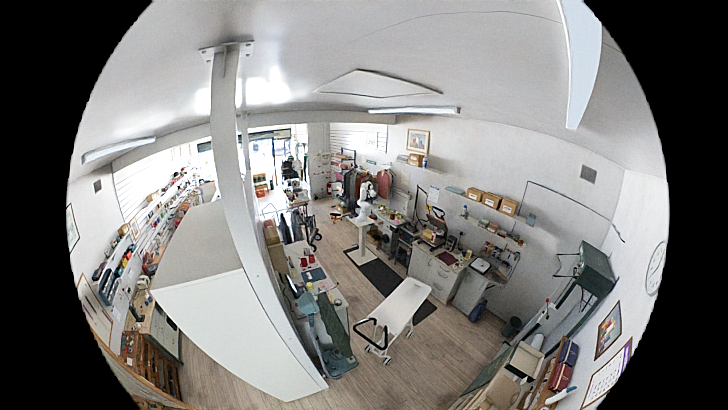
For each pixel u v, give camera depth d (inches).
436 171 112.39
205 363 50.56
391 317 64.77
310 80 33.62
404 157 128.66
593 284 23.38
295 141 272.65
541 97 19.00
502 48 10.75
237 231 20.80
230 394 41.24
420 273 119.23
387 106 83.10
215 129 14.93
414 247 119.47
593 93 6.52
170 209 118.93
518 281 79.86
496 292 93.24
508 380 31.92
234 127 16.24
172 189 127.28
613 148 14.79
